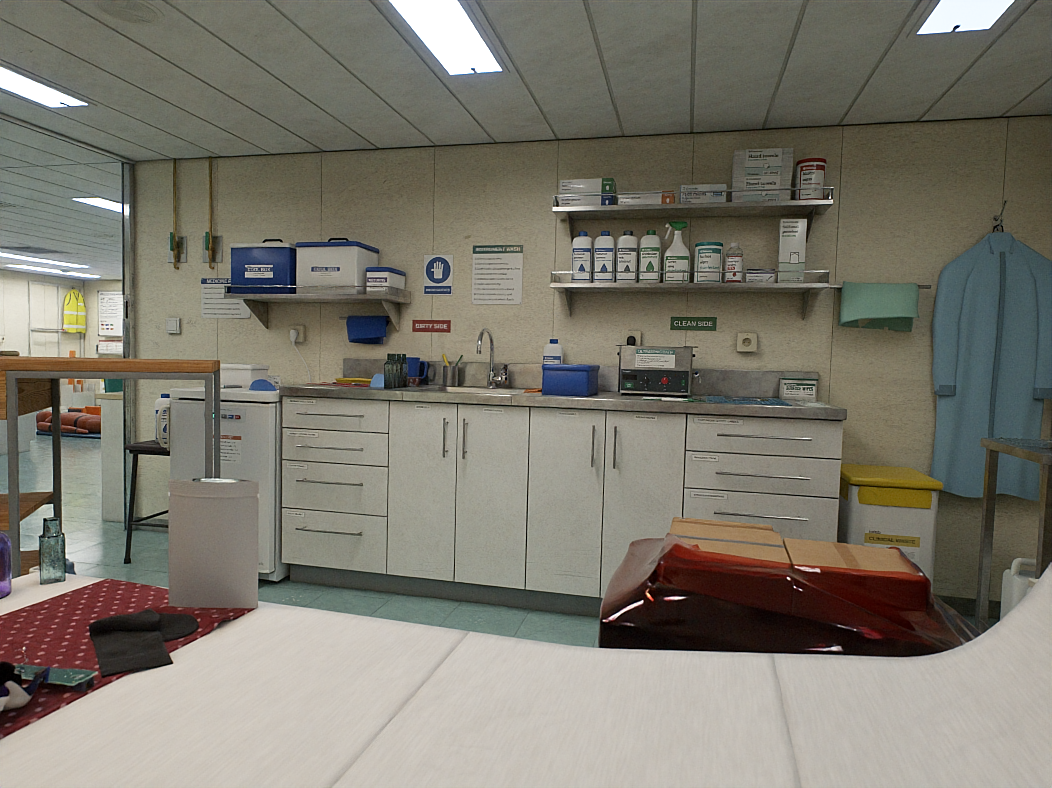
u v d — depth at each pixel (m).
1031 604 0.846
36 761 0.715
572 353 3.137
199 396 2.902
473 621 2.601
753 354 2.948
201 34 2.150
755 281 2.815
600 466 2.578
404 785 0.691
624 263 2.923
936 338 2.697
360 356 3.394
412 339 3.323
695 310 2.997
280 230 3.467
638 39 2.107
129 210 3.638
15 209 5.067
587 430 2.584
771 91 2.484
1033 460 1.920
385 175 3.315
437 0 1.899
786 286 2.715
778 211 2.813
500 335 3.216
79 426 7.596
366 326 3.288
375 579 2.899
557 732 0.792
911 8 1.893
